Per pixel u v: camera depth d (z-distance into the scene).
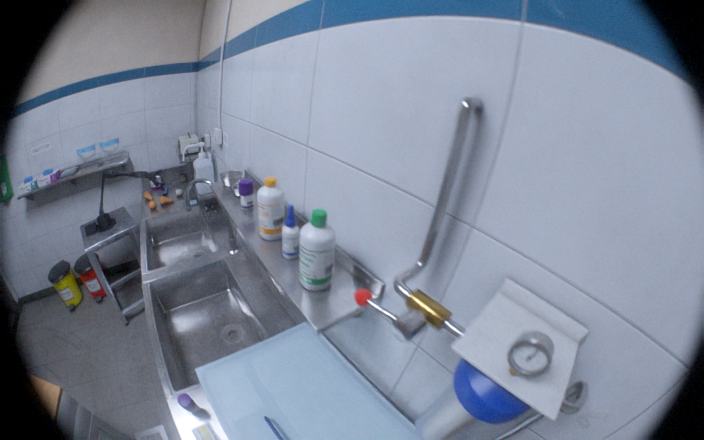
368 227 0.529
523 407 0.194
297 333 0.782
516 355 0.200
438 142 0.362
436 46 0.311
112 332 1.368
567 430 0.246
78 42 0.783
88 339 1.189
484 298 0.362
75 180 1.314
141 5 1.037
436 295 0.435
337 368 0.690
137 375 1.174
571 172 0.230
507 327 0.267
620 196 0.186
